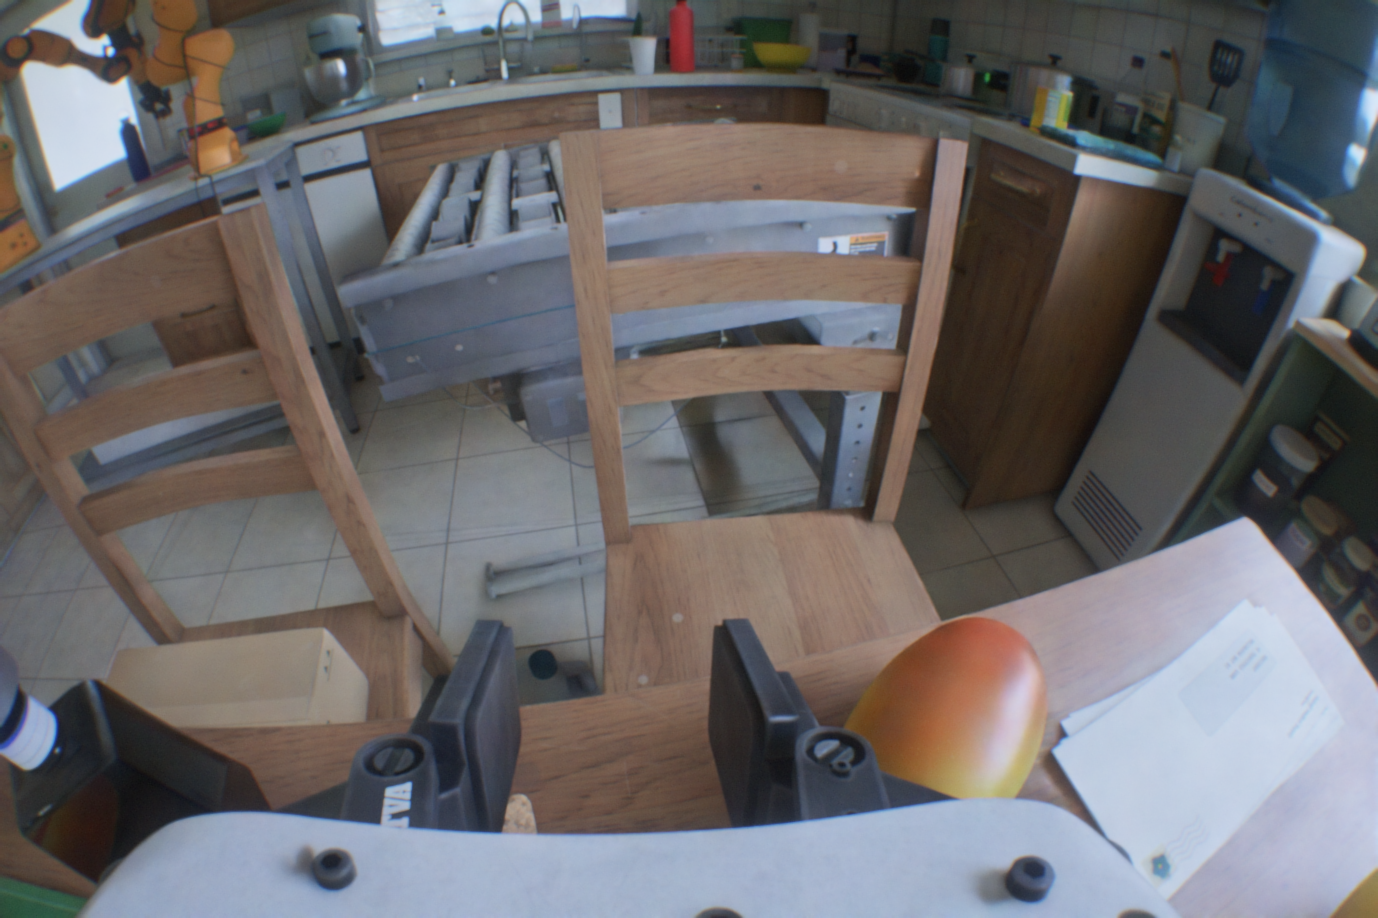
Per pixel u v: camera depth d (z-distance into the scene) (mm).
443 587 1263
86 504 468
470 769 81
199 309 1716
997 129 962
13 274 899
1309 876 152
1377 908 89
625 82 1560
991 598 1198
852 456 1101
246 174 1117
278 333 445
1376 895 96
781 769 81
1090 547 1234
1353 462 685
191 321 1741
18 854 167
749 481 1510
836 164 512
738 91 1662
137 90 1478
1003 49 1463
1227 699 244
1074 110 1088
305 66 1672
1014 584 1223
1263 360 706
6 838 170
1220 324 861
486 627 110
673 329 861
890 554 732
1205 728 235
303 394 484
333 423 536
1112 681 274
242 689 459
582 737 273
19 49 689
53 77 1311
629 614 675
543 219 860
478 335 836
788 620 663
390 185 1644
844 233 861
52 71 1290
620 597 694
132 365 2270
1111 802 217
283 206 1588
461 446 1646
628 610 680
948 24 1559
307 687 468
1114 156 820
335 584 1263
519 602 1234
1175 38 854
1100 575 332
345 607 678
